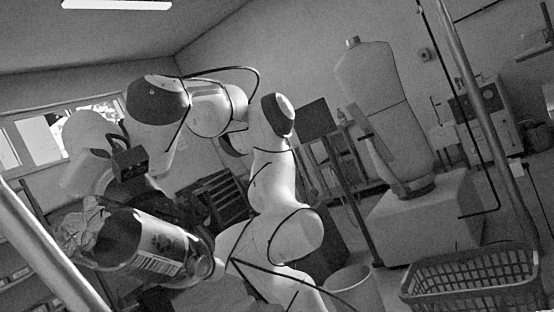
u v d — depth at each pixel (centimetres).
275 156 100.4
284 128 101.3
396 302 238.4
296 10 507.3
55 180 430.4
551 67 398.4
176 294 448.4
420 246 262.4
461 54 208.8
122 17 412.5
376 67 261.3
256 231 84.4
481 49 422.7
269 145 102.6
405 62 462.9
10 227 20.4
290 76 538.5
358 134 466.1
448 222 248.8
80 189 57.2
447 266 252.5
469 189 275.4
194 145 604.6
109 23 412.7
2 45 359.1
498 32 411.0
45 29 365.5
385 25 461.5
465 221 244.1
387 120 266.2
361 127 246.8
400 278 263.8
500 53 415.6
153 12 434.6
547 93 165.3
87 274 427.3
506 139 380.6
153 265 43.7
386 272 280.5
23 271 351.4
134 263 41.9
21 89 431.0
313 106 272.9
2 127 414.5
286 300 84.6
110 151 59.7
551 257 214.8
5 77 421.9
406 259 270.0
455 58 210.7
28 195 366.0
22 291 376.7
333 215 478.7
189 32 552.9
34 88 442.2
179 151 578.1
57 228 393.5
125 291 454.1
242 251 85.3
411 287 247.2
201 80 77.3
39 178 418.4
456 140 415.9
